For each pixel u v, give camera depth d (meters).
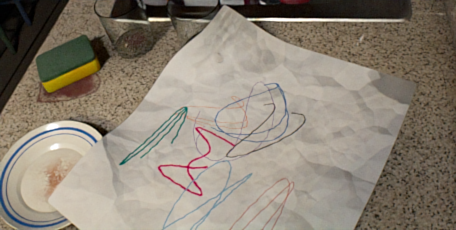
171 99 0.643
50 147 0.640
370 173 0.466
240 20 0.643
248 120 0.577
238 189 0.508
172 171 0.555
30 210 0.570
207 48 0.646
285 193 0.485
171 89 0.653
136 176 0.560
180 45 0.719
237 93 0.614
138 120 0.633
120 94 0.683
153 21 0.783
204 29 0.620
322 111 0.548
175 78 0.658
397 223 0.415
